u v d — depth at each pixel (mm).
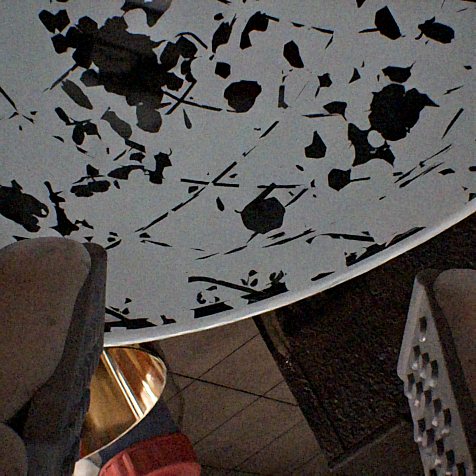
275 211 451
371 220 449
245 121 459
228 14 459
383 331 645
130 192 437
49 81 430
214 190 449
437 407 134
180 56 455
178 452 558
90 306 138
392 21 457
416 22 455
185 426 3316
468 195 443
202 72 457
